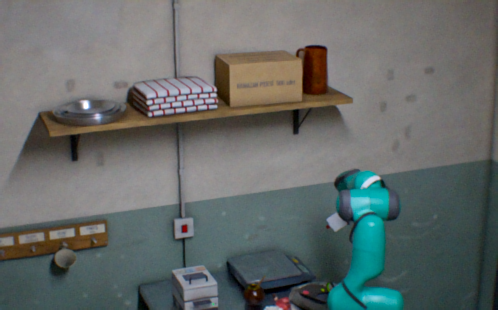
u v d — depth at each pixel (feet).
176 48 11.619
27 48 11.001
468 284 14.708
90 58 11.330
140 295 12.597
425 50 13.037
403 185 13.613
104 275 12.308
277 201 12.915
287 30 12.170
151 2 11.389
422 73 13.136
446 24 13.033
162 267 12.586
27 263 11.855
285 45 12.227
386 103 13.069
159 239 12.439
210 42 11.835
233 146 12.409
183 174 12.272
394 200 9.410
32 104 11.240
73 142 11.536
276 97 11.451
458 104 13.534
